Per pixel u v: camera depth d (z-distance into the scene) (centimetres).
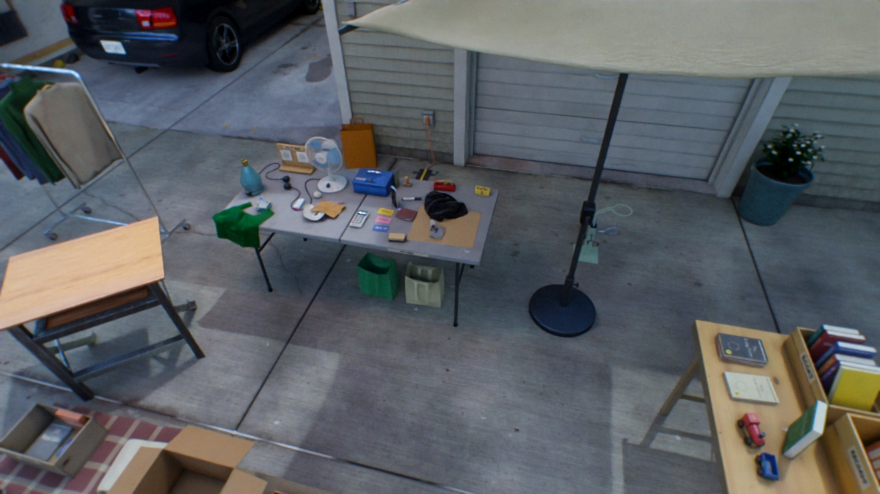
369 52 423.7
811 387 199.8
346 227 296.2
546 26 143.3
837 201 412.2
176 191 457.1
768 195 379.1
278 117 568.4
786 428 193.2
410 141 478.5
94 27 584.9
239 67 688.6
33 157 328.8
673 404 266.1
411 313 337.8
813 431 170.2
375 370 303.3
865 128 366.0
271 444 268.4
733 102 397.8
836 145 379.1
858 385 187.5
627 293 347.8
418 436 270.2
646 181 453.6
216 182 467.2
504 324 328.8
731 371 213.4
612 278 359.4
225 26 649.7
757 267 365.1
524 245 389.2
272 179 336.5
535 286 354.8
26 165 342.0
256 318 337.3
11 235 412.3
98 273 264.8
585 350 311.4
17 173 353.4
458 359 308.2
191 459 199.9
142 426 277.0
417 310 339.8
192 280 366.9
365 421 277.6
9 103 309.5
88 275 263.8
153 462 195.2
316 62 697.0
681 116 415.8
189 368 307.2
